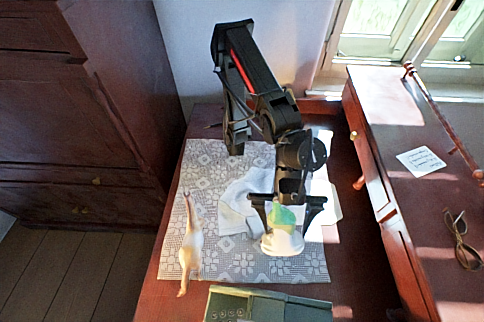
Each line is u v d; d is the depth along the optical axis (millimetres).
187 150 851
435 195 520
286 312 498
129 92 665
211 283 596
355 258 641
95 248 1372
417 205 504
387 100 717
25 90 575
